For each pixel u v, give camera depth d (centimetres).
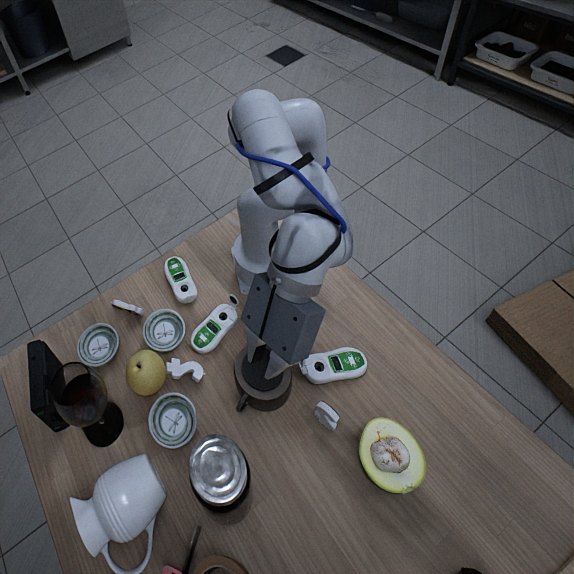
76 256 227.9
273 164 68.1
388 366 92.0
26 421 96.6
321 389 91.1
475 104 253.5
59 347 107.0
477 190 214.5
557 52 233.8
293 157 69.2
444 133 242.6
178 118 290.1
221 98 296.8
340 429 85.8
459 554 71.4
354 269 197.2
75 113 313.2
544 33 249.2
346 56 305.2
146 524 76.3
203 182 248.0
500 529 72.5
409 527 74.6
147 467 79.2
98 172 267.9
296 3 366.1
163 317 106.7
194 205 237.7
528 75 237.2
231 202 234.9
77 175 269.2
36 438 93.9
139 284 115.2
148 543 77.2
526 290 178.5
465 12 275.2
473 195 212.8
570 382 146.4
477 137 236.8
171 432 89.6
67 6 317.3
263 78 304.2
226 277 112.3
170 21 381.5
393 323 97.7
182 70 327.4
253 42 337.0
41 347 93.9
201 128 279.5
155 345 102.1
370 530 75.1
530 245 191.0
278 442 86.1
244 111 73.7
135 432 91.5
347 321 99.7
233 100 293.2
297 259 64.0
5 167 285.8
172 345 101.4
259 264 104.5
